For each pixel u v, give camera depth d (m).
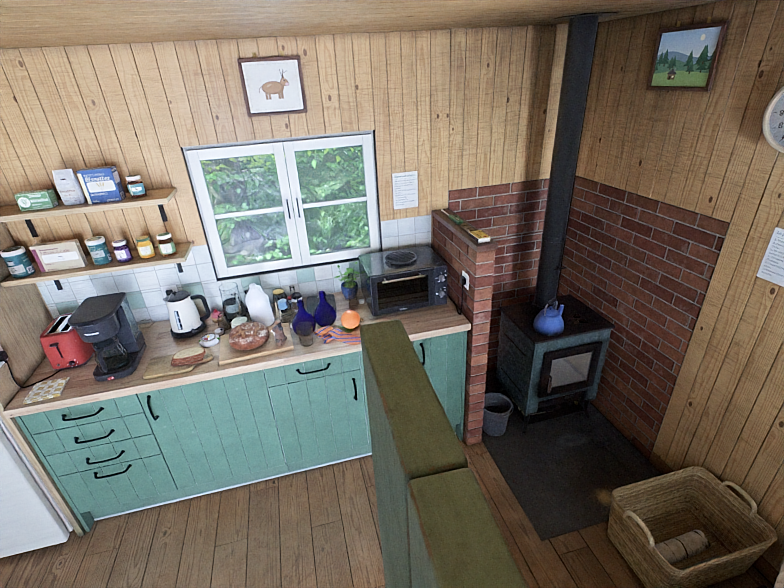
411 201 2.514
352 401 2.336
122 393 1.929
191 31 1.590
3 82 1.820
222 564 2.094
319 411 2.310
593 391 2.679
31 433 1.950
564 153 2.182
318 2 1.142
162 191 2.092
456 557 0.138
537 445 2.630
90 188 1.913
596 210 2.570
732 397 1.918
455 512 0.152
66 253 2.021
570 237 2.854
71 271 2.022
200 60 1.956
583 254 2.752
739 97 1.684
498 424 2.649
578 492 2.328
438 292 2.364
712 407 2.024
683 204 1.998
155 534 2.254
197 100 2.023
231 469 2.341
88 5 0.987
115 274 2.287
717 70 1.749
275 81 2.061
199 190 2.210
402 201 2.501
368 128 2.271
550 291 2.555
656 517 2.170
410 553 0.184
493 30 2.206
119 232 2.199
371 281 2.227
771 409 1.759
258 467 2.383
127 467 2.146
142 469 2.193
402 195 2.484
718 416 2.001
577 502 2.276
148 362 2.067
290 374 2.155
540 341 2.354
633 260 2.352
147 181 2.125
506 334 2.696
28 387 1.970
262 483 2.501
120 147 2.033
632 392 2.526
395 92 2.224
